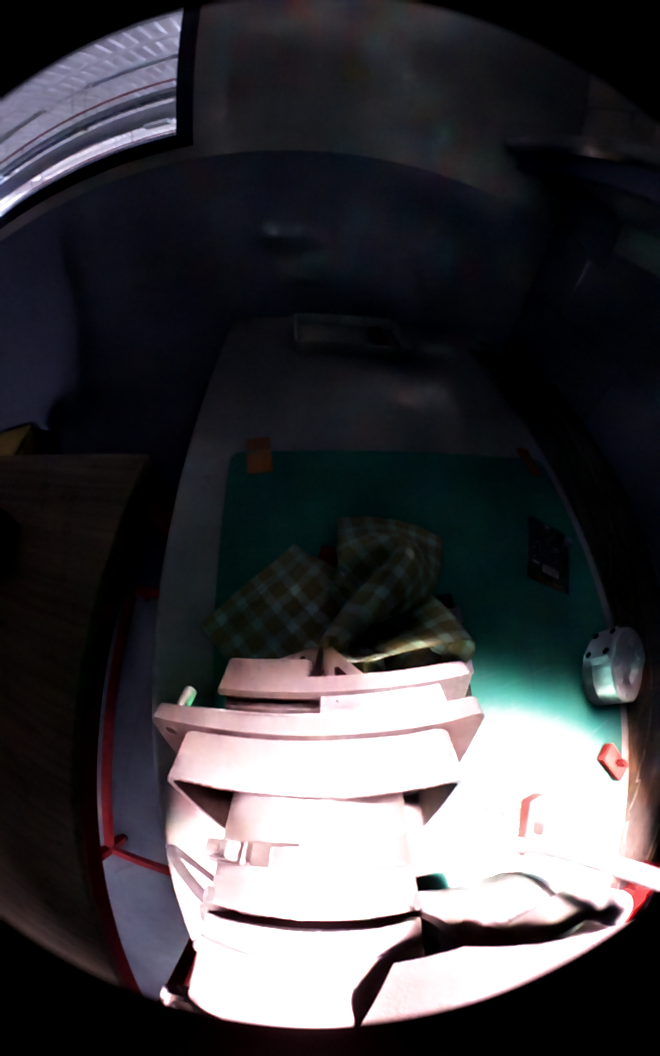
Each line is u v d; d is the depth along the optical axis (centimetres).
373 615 16.4
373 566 21.7
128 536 27.3
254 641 19.8
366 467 29.6
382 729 6.5
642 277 16.8
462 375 43.2
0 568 20.4
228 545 24.1
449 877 8.5
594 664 17.1
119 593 25.4
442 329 61.1
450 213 35.0
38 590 20.2
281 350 42.2
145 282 44.4
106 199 24.5
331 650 13.6
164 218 33.0
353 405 35.3
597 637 19.0
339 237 42.1
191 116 14.7
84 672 17.9
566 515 28.6
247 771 5.6
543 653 19.8
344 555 22.0
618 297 24.3
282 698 8.3
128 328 53.1
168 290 47.6
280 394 35.6
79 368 58.2
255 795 5.3
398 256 45.5
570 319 38.5
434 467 30.5
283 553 23.5
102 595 22.2
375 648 17.5
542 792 12.2
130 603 86.2
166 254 40.2
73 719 14.8
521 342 56.3
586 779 11.6
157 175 24.1
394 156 25.4
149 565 107.8
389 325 48.6
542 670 18.9
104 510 25.9
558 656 19.5
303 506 26.6
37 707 14.2
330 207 36.2
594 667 16.9
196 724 6.7
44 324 43.3
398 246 43.4
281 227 39.6
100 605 21.8
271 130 20.4
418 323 60.1
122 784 58.5
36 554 22.2
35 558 21.9
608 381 33.7
